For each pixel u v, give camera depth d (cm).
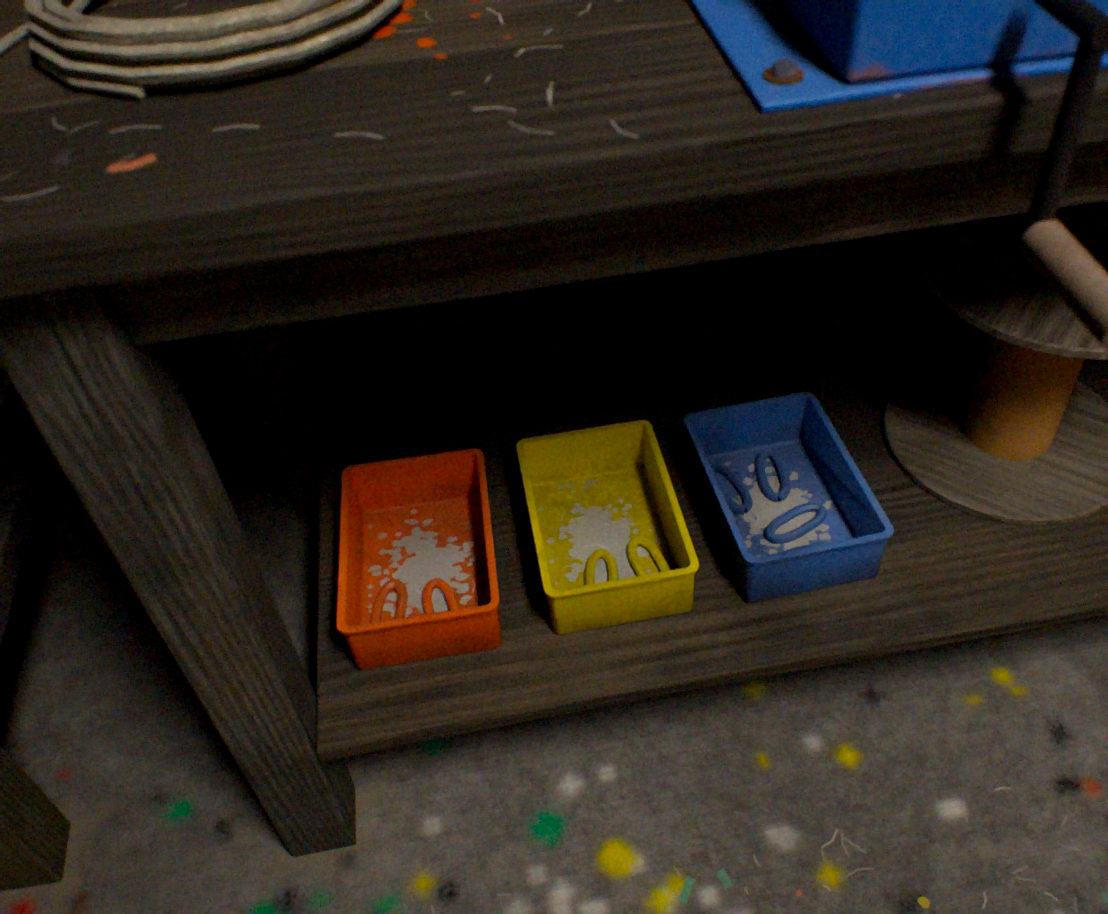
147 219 52.8
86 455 66.6
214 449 156.2
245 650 83.8
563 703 99.1
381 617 107.0
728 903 104.5
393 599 108.5
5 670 129.3
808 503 113.9
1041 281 101.9
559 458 117.1
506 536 114.5
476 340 168.0
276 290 63.1
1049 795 110.8
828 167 58.0
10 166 57.4
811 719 118.7
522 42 65.7
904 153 58.3
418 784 115.5
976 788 111.8
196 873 109.6
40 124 60.9
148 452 67.3
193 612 79.3
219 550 75.6
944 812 110.1
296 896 107.3
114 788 117.1
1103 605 104.2
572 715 120.5
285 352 123.5
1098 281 53.3
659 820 111.0
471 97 60.4
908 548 110.5
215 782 117.0
